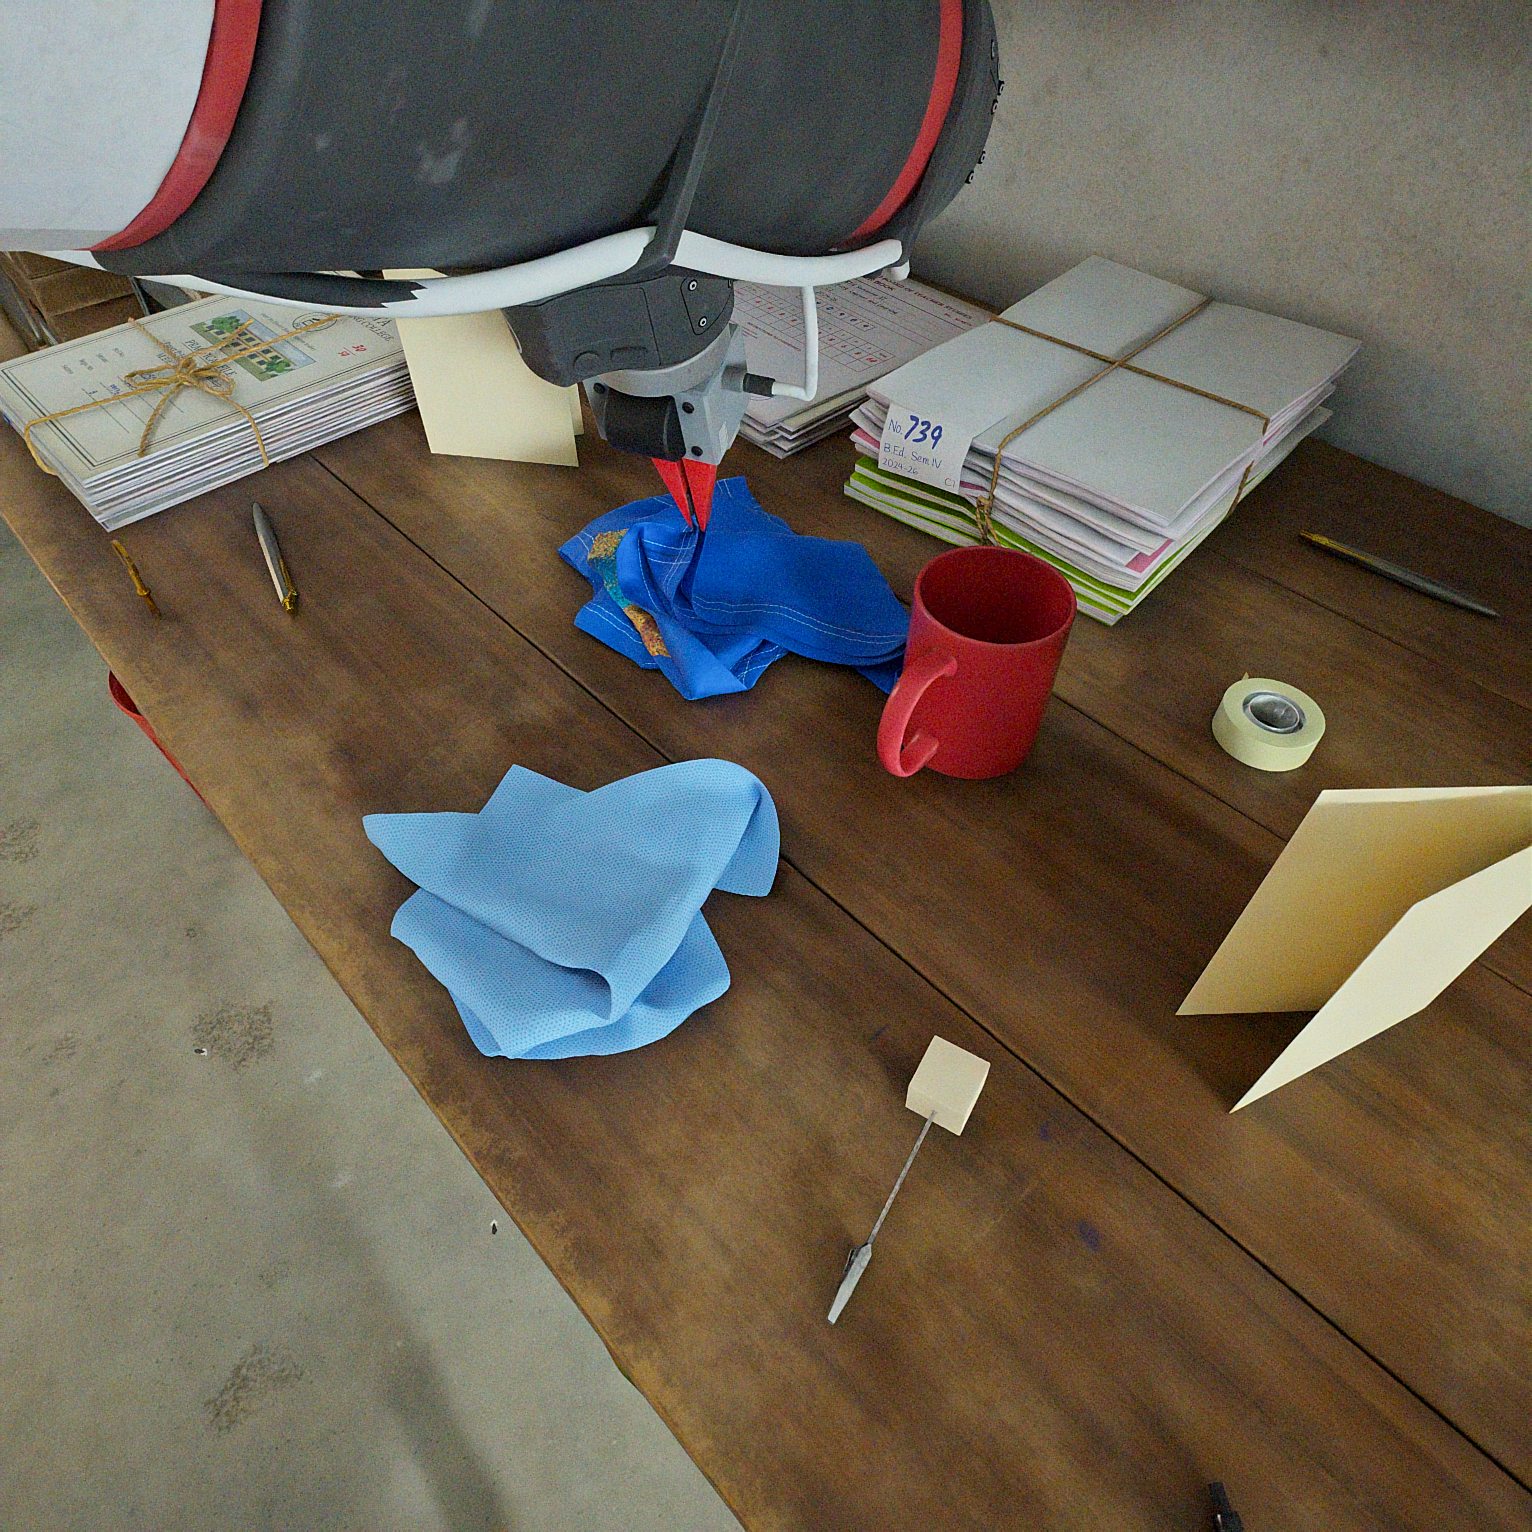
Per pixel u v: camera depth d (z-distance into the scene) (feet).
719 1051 1.427
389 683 1.927
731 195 0.617
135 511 2.277
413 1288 3.472
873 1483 1.087
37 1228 3.582
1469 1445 1.111
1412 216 2.229
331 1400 3.241
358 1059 4.039
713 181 0.586
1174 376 2.212
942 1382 1.153
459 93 0.393
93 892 4.566
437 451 2.478
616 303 1.371
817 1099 1.381
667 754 1.811
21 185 0.318
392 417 2.598
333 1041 4.090
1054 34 2.594
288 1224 3.608
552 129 0.448
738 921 1.573
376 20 0.344
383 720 1.860
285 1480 3.092
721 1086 1.392
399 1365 3.312
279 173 0.365
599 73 0.446
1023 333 2.349
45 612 5.897
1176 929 1.571
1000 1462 1.100
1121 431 2.039
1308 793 1.763
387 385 2.548
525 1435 3.185
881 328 2.800
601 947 1.409
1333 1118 1.367
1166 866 1.653
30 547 2.211
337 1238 3.579
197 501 2.335
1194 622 2.074
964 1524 1.063
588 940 1.423
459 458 2.467
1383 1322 1.196
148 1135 3.818
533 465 2.448
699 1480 3.110
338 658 1.973
